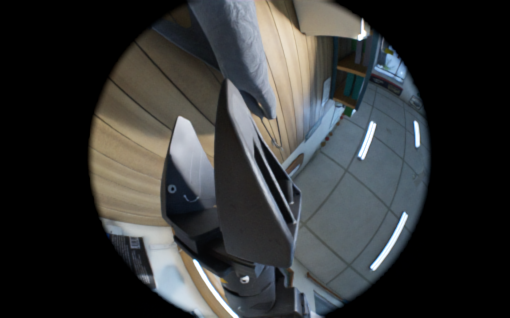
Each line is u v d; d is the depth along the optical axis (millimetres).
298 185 1638
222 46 89
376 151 1233
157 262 160
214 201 91
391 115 1223
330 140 1748
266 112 294
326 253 939
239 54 104
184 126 69
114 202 112
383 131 1259
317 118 822
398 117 1087
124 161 131
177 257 266
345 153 1523
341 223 1079
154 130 173
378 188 993
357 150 1432
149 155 189
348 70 408
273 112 303
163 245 255
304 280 619
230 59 110
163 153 221
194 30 90
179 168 63
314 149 1469
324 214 1262
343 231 1004
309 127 809
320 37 260
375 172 1121
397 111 1130
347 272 591
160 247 233
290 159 946
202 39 115
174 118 199
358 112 1708
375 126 1394
